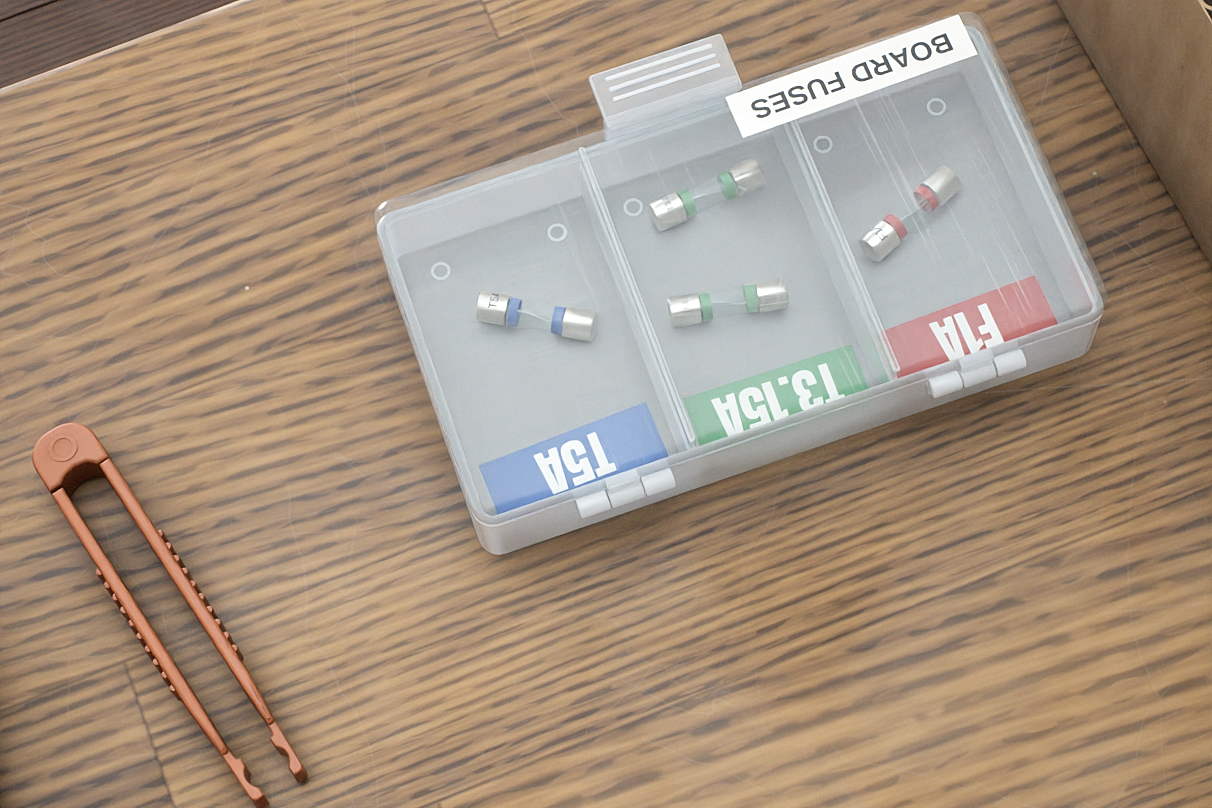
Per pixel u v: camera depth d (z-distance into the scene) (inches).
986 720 16.70
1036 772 16.56
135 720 16.89
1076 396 17.47
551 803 16.60
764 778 16.61
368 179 18.23
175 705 16.92
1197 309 17.66
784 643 16.93
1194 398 17.43
